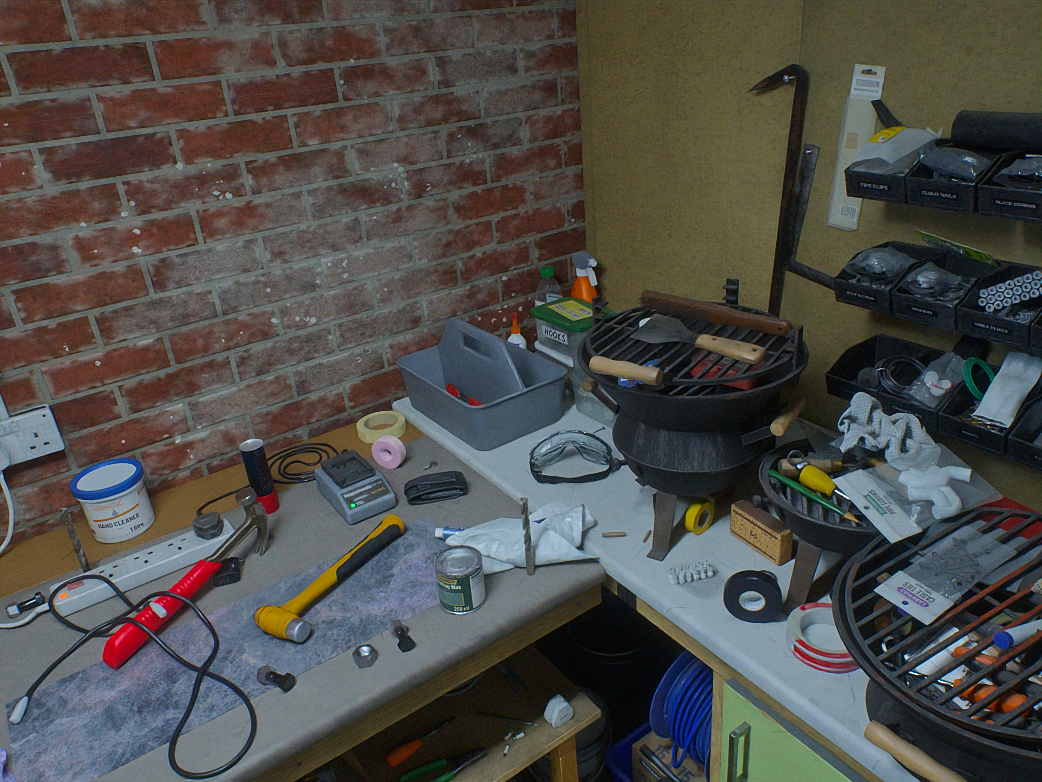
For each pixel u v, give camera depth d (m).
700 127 1.640
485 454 1.622
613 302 2.065
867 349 1.429
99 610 1.290
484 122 1.798
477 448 1.632
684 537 1.319
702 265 1.759
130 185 1.416
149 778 0.985
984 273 1.242
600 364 1.079
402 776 1.346
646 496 1.438
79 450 1.506
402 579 1.300
